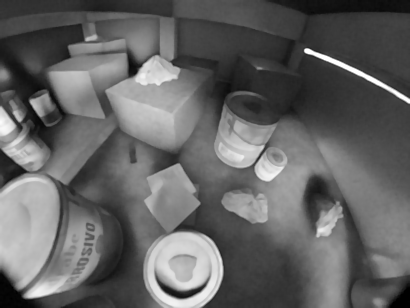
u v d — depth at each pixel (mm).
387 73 202
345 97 383
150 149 393
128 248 172
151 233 209
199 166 373
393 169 169
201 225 242
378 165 214
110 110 487
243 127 293
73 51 611
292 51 706
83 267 75
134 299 100
